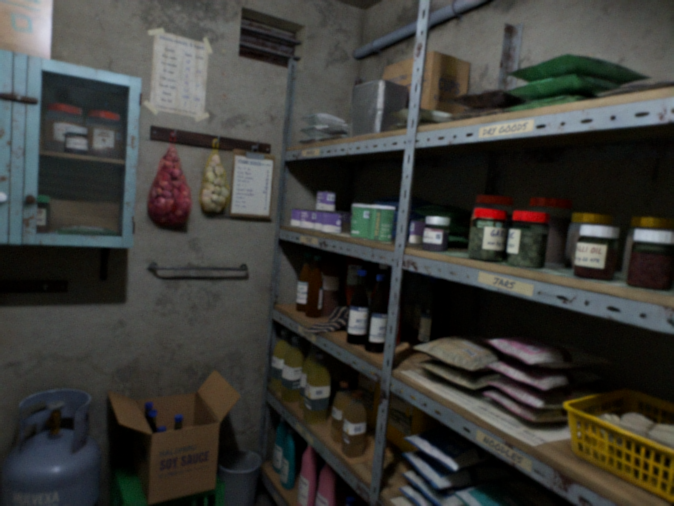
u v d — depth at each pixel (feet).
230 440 7.231
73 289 5.922
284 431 7.084
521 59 4.920
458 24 5.715
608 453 2.979
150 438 5.574
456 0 5.582
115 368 6.279
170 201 6.004
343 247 5.414
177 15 6.131
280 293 7.346
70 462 5.248
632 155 3.910
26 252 5.628
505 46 4.980
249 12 6.700
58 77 5.242
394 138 4.662
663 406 3.445
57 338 5.900
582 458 3.144
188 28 6.216
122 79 5.029
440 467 4.370
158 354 6.538
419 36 4.374
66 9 5.530
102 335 6.153
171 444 5.652
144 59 6.002
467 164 5.472
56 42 5.521
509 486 4.099
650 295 2.639
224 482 6.176
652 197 3.802
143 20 5.943
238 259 6.942
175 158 6.172
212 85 6.456
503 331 5.007
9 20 4.615
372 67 7.253
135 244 6.217
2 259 5.519
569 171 4.422
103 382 6.229
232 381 7.129
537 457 3.212
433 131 4.183
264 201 6.893
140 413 5.975
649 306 2.630
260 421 7.324
